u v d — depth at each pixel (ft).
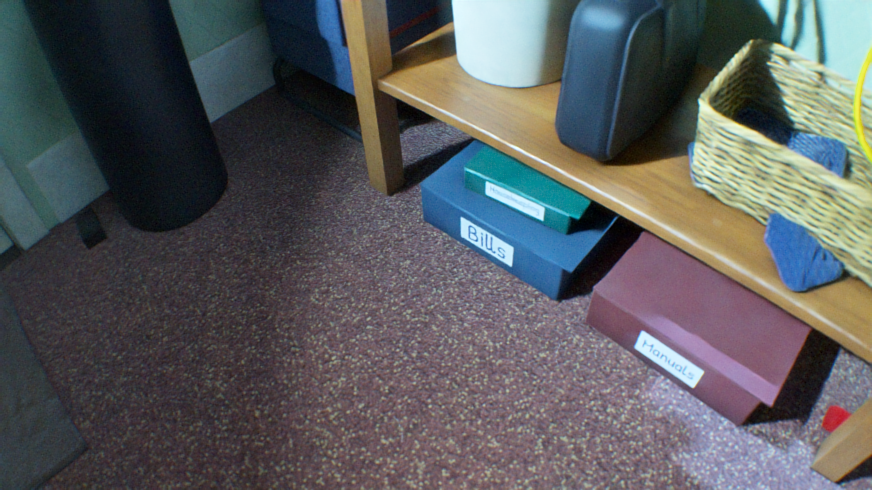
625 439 2.112
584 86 1.884
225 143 3.441
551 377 2.315
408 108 3.574
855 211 1.516
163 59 2.408
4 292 2.667
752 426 2.092
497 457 2.100
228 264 2.789
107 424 2.207
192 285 2.708
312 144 3.382
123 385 2.338
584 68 1.841
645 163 2.092
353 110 3.589
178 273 2.762
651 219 1.907
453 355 2.407
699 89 2.414
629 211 1.955
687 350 2.084
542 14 2.162
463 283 2.656
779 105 2.138
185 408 2.267
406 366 2.381
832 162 1.966
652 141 2.176
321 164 3.256
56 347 2.472
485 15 2.214
